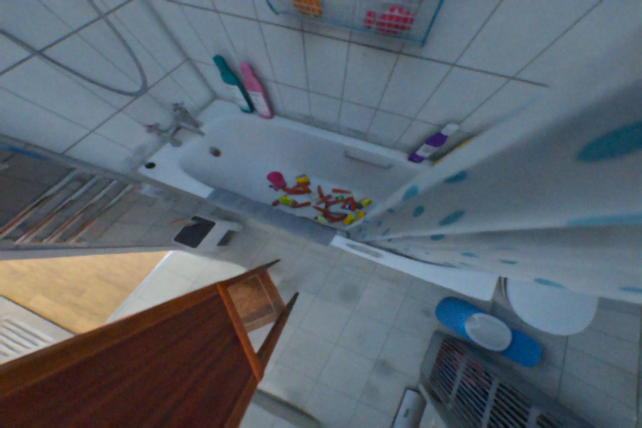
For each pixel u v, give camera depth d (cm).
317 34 36.9
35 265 103.0
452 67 34.1
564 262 14.2
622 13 22.3
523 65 30.1
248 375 34.8
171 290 98.3
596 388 54.3
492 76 33.1
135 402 19.3
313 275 100.6
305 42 39.2
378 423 80.0
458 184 17.9
